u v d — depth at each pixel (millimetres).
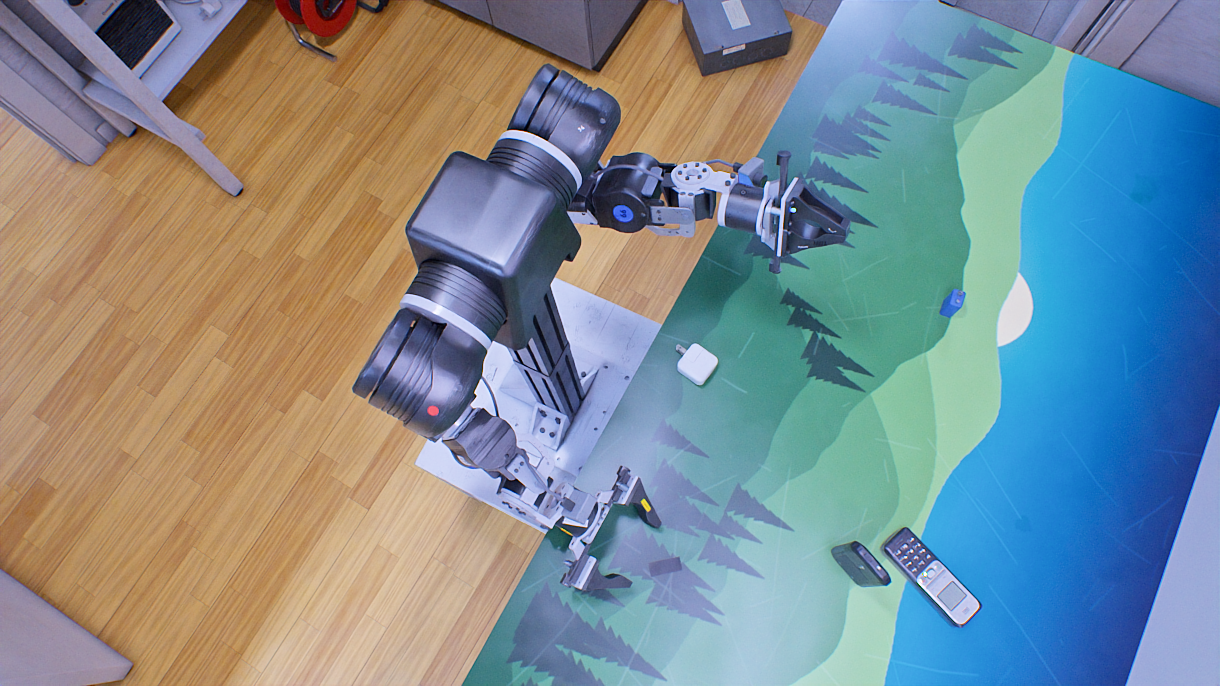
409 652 1782
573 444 1422
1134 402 1114
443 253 723
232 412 1986
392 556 1852
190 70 2328
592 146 790
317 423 1964
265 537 1882
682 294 1204
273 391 1997
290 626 1815
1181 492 1072
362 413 1966
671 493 1111
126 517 1917
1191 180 1216
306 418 1970
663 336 1185
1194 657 906
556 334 1094
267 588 1845
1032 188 1227
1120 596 1036
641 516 1078
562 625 1064
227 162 2220
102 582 1870
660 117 2186
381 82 2275
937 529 1076
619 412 1152
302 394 1990
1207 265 1172
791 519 1091
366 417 1962
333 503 1899
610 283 2038
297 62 2315
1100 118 1259
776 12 2152
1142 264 1178
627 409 1153
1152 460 1088
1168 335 1142
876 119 1281
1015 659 1019
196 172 2215
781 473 1111
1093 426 1107
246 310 2072
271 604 1833
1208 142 1235
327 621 1814
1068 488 1083
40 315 2102
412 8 2353
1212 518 999
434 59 2290
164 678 1794
